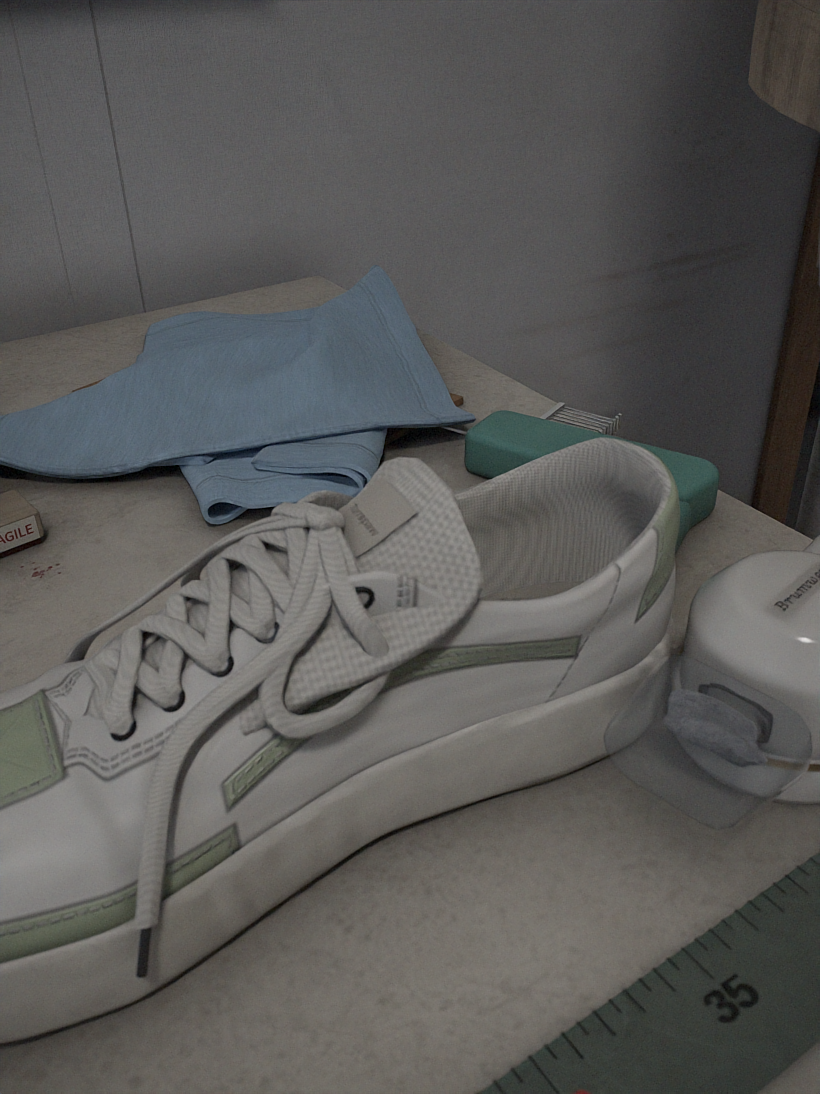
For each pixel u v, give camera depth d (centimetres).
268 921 26.7
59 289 65.7
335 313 55.2
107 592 39.8
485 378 56.7
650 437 105.8
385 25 69.7
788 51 40.3
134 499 46.0
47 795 23.5
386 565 25.3
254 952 25.9
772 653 27.9
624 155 86.6
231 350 53.9
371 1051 23.6
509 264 85.2
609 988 24.8
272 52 66.3
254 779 24.7
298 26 66.5
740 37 87.8
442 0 71.2
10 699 26.4
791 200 101.1
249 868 25.2
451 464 48.1
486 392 55.0
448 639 25.7
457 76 74.5
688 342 102.3
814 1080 22.8
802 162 99.4
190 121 65.5
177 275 69.7
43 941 22.7
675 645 36.0
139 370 52.2
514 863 28.1
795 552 30.9
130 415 50.0
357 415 47.5
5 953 22.3
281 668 23.9
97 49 60.6
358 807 27.2
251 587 24.9
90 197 64.2
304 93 68.8
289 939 26.2
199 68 64.3
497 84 76.7
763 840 28.6
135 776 23.6
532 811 29.7
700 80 87.5
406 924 26.5
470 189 79.6
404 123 73.9
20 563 41.7
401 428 50.6
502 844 28.7
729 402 110.6
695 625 30.0
